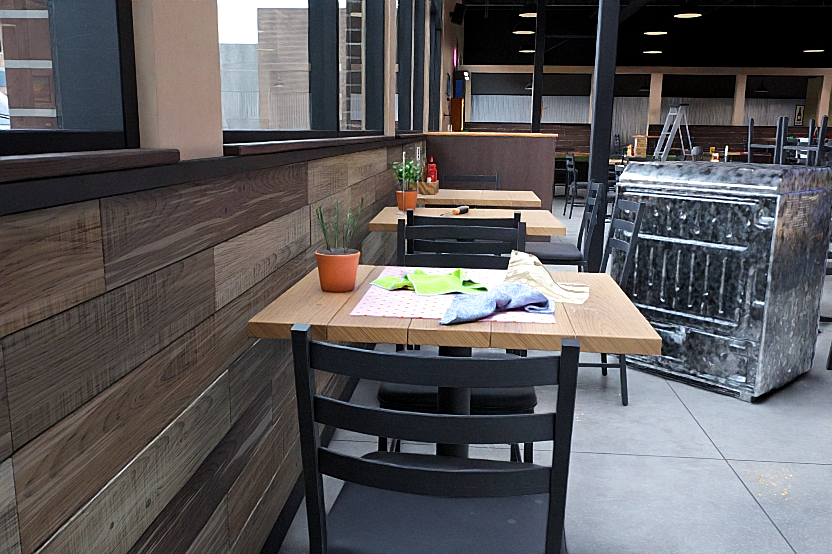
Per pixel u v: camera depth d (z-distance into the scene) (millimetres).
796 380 3372
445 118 11417
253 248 1648
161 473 1182
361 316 1421
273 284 1820
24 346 813
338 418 1021
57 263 871
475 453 2558
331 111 2785
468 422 973
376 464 1025
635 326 1379
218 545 1478
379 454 1489
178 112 1235
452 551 1151
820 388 3270
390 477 1021
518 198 3958
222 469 1485
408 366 953
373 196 3547
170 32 1193
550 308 1472
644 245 3355
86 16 1084
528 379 954
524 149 6604
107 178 944
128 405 1065
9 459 790
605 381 3318
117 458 1037
